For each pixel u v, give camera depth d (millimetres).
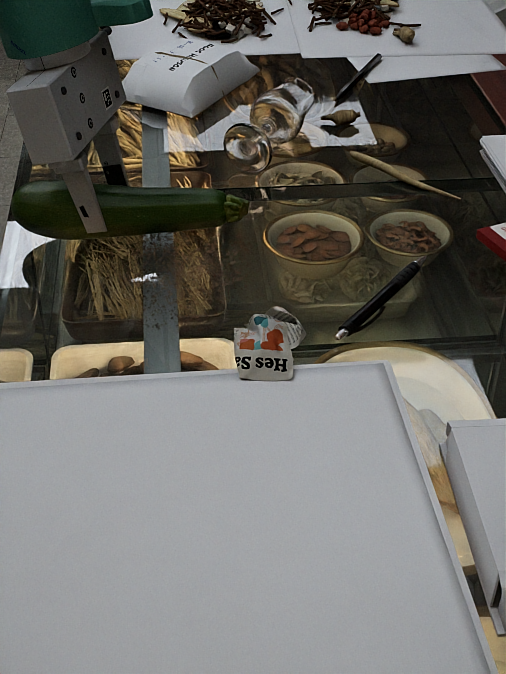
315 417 658
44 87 711
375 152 1386
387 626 526
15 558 561
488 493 566
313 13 1297
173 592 542
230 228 1632
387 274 1454
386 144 1406
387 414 661
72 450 631
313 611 533
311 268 1134
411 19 1289
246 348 694
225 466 621
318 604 537
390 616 531
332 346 1068
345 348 1011
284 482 610
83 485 607
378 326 1417
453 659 510
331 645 516
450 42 1224
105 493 601
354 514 589
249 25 1243
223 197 842
